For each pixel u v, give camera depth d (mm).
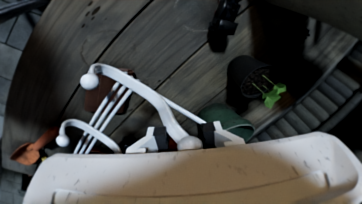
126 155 112
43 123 358
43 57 259
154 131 151
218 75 407
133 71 330
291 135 579
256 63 337
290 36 367
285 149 98
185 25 301
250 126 406
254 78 343
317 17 199
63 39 251
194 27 308
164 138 146
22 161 413
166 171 95
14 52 861
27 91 290
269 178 80
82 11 229
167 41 315
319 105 549
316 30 382
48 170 97
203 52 353
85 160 108
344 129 450
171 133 154
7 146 367
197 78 397
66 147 439
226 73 409
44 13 206
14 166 436
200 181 86
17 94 285
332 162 77
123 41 291
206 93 438
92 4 226
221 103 476
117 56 308
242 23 324
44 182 86
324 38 399
